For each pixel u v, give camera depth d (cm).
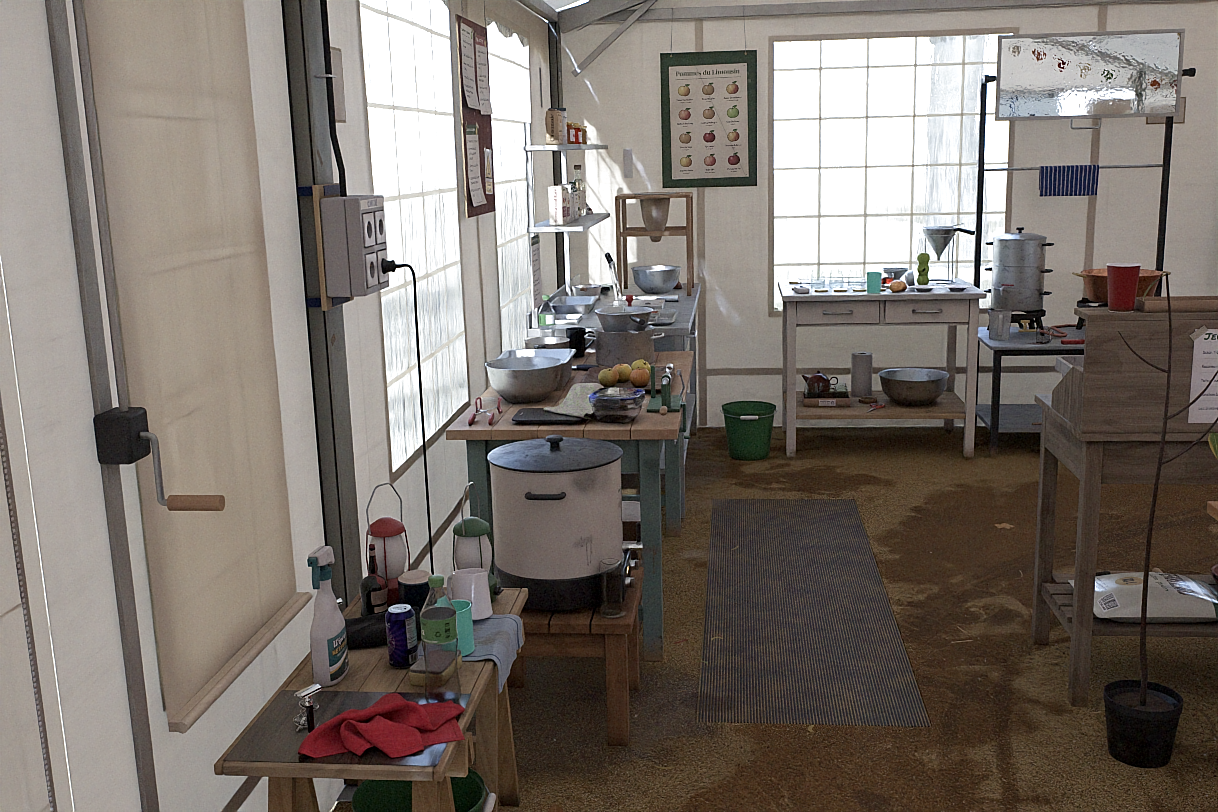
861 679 359.7
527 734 331.2
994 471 582.2
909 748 317.9
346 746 208.3
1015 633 390.2
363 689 233.0
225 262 232.5
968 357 592.1
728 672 367.0
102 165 189.9
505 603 275.6
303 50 267.6
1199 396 294.0
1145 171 639.6
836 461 608.5
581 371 451.9
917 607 414.3
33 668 169.8
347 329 312.9
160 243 206.4
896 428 675.5
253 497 245.1
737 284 673.7
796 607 417.9
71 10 181.6
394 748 206.6
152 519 202.2
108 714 191.2
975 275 643.3
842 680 359.8
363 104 326.2
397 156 357.7
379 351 338.6
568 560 316.5
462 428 362.9
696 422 668.9
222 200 231.5
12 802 165.6
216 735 230.7
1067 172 627.9
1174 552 462.1
